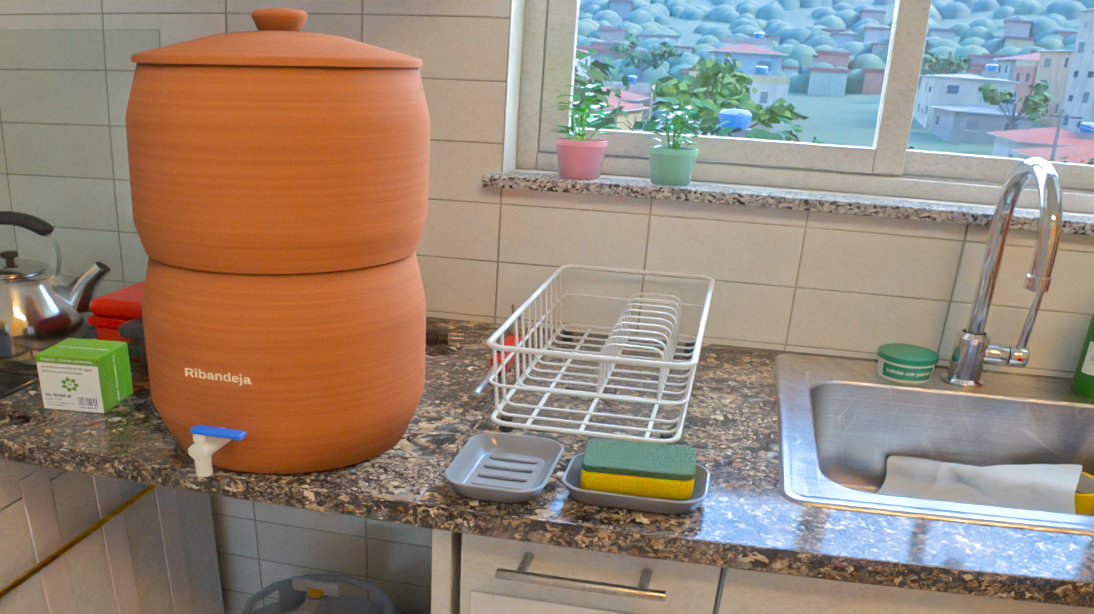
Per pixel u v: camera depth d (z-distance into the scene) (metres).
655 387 1.120
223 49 0.706
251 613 1.371
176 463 0.859
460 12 1.206
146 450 0.883
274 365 0.781
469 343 1.259
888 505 0.826
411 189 0.805
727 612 0.831
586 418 0.968
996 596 0.727
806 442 0.967
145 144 0.737
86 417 0.953
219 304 0.767
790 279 1.247
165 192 0.739
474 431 0.968
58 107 1.380
